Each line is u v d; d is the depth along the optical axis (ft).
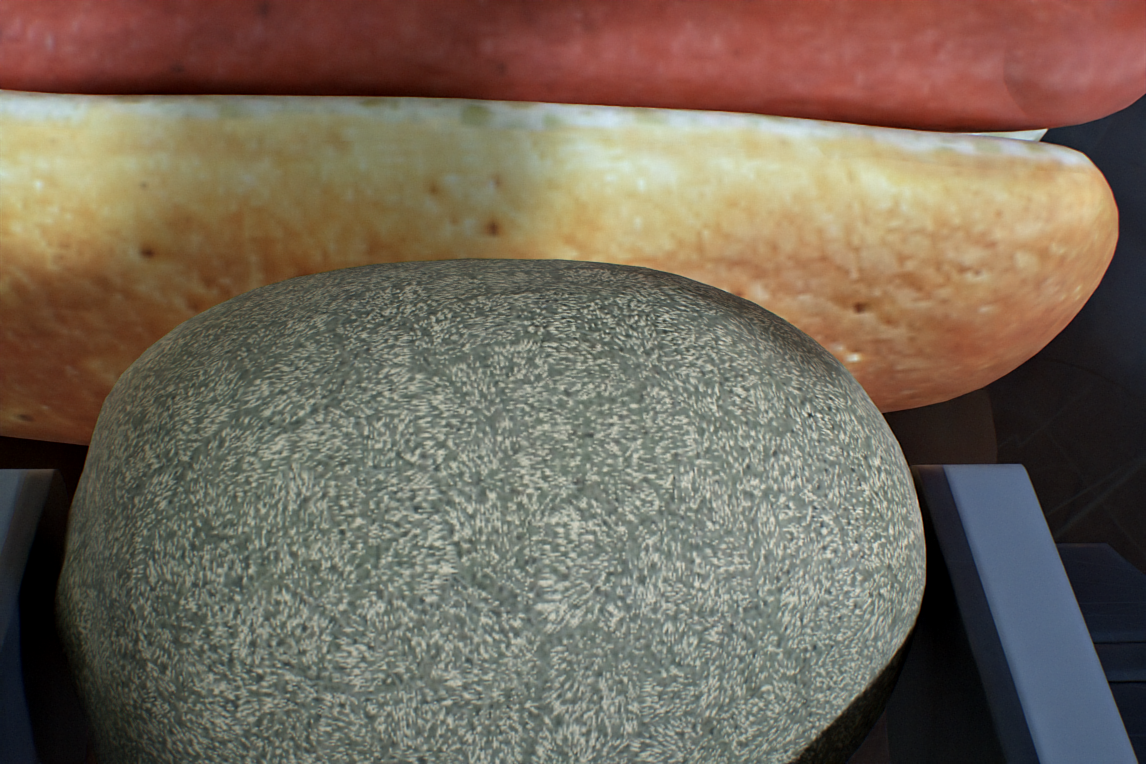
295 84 0.620
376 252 0.609
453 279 0.457
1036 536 0.478
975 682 0.441
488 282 0.454
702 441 0.428
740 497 0.427
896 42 0.608
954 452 0.767
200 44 0.614
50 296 0.617
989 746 0.428
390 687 0.414
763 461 0.431
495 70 0.613
